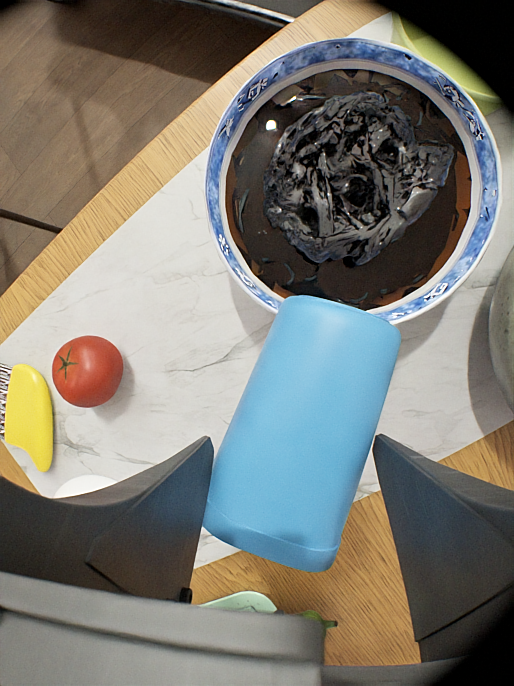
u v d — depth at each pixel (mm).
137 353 329
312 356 123
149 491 89
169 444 342
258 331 294
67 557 57
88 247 320
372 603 325
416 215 173
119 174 297
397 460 106
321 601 340
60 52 999
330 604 338
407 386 271
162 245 299
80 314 336
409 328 262
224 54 886
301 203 191
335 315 121
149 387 334
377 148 175
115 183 299
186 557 114
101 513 68
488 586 53
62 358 297
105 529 69
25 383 357
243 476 132
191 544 119
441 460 278
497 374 214
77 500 75
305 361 124
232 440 140
